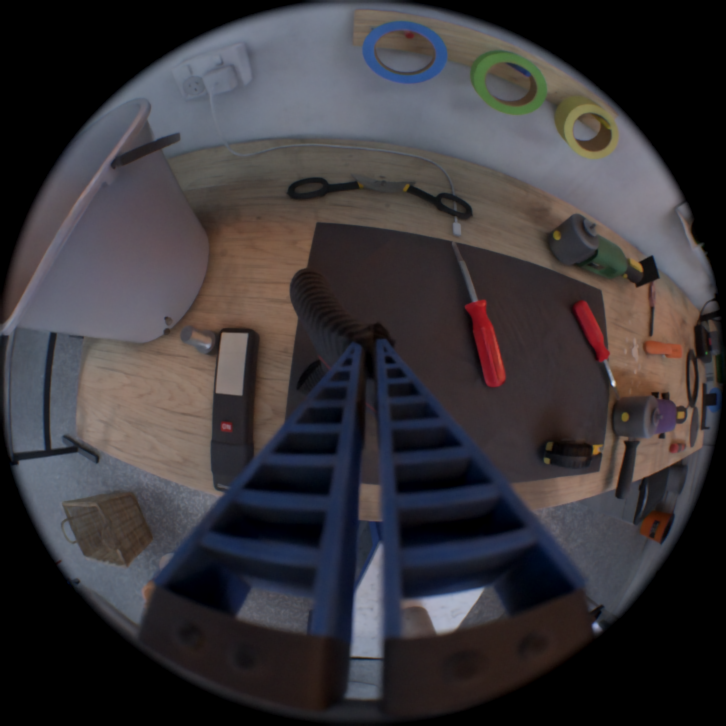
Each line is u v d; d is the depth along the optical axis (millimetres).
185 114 262
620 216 348
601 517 1181
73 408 1087
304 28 136
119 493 1044
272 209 341
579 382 334
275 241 334
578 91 128
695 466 823
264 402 309
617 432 315
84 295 135
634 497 629
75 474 1024
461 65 184
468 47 139
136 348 306
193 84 182
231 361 282
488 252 348
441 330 329
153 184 153
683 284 394
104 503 787
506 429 318
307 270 136
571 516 1178
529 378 328
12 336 407
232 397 279
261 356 315
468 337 330
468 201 360
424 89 249
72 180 134
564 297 349
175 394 303
